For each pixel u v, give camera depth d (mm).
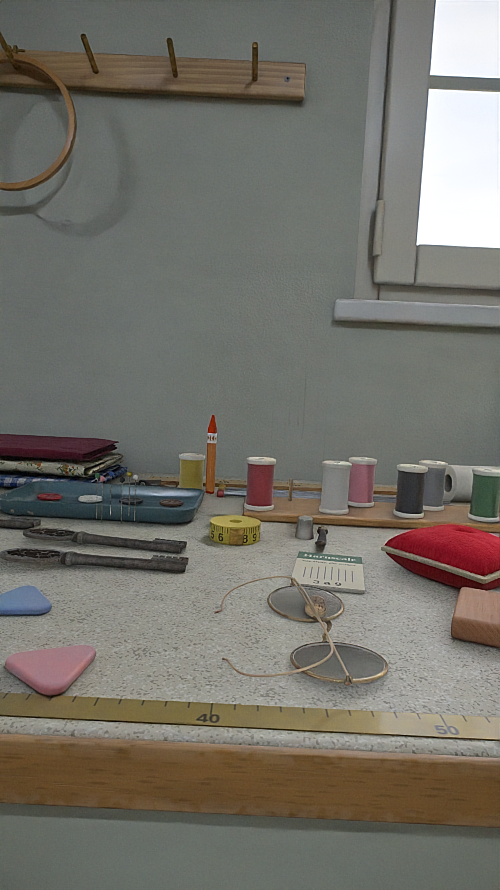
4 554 412
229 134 804
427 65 841
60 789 223
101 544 469
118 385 845
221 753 220
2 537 484
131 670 274
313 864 243
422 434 851
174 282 828
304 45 790
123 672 271
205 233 820
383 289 900
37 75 782
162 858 243
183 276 827
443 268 874
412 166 858
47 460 689
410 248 871
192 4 785
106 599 360
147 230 820
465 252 871
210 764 221
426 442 852
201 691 258
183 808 223
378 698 259
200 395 846
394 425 849
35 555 416
